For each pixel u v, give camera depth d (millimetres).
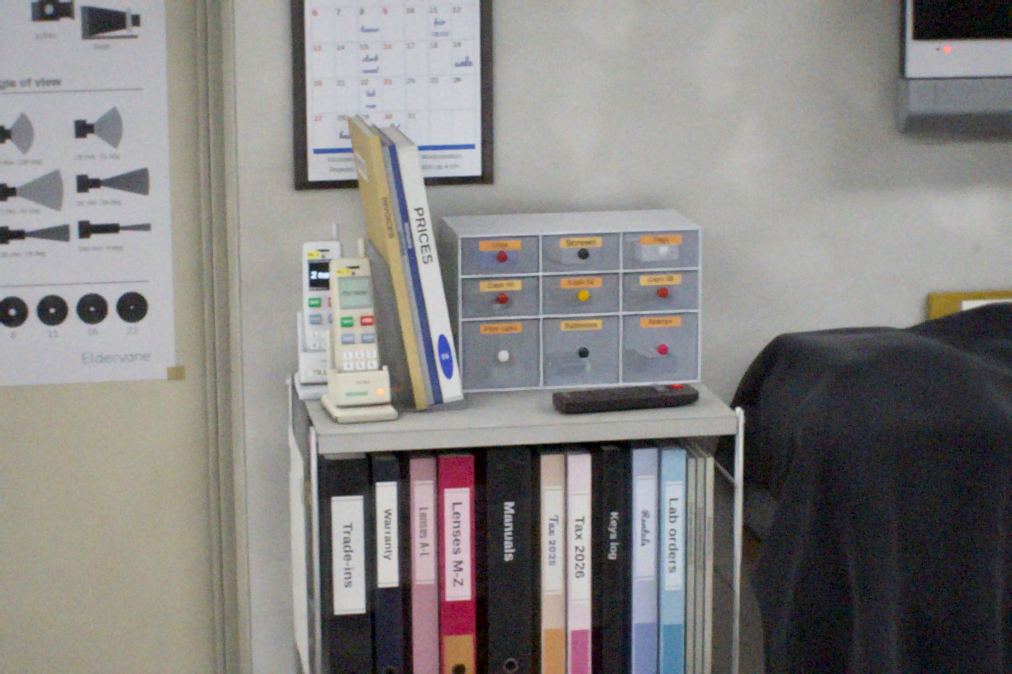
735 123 3369
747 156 3380
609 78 3332
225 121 3422
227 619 3597
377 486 3045
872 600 3091
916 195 3427
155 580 3632
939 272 3453
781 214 3403
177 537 3625
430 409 3109
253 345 3325
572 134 3338
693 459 3100
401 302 3068
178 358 3577
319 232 3311
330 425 3040
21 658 3623
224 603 3596
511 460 3065
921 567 3140
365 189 3192
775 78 3366
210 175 3503
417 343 3094
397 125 3290
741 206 3392
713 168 3376
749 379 3342
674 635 3133
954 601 3128
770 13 3349
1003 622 3146
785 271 3418
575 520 3085
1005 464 3136
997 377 3226
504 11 3294
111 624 3634
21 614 3611
